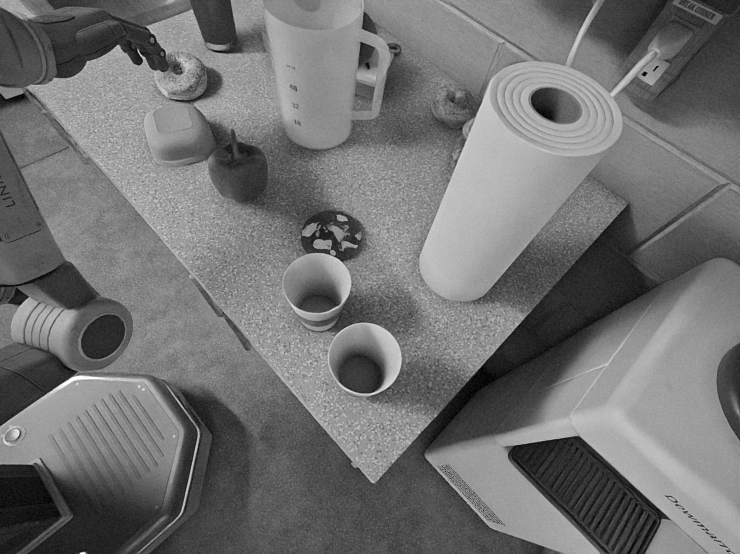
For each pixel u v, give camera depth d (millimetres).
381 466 443
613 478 680
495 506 999
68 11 415
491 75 710
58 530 926
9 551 855
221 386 1340
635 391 439
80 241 1535
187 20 767
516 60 656
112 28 419
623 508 661
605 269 780
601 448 473
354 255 563
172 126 583
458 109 673
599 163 659
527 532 929
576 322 934
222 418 1294
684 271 667
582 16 552
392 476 1263
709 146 537
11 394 395
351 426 459
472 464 920
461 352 513
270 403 1330
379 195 617
